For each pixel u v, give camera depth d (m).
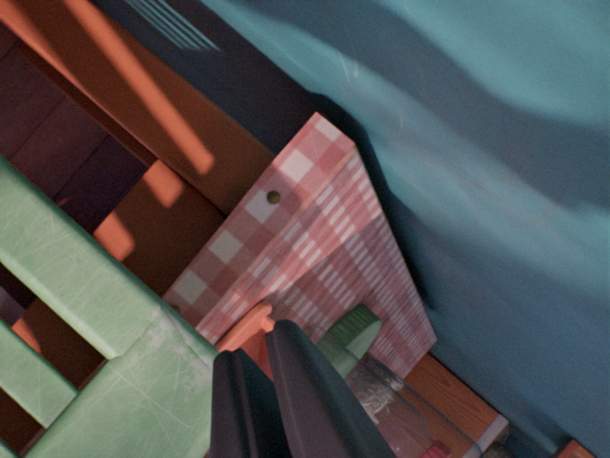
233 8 0.827
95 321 0.708
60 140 2.268
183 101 0.889
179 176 0.895
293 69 0.863
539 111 0.487
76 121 2.268
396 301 1.342
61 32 0.913
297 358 0.122
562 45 0.398
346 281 1.077
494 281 1.035
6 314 2.234
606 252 0.614
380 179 1.021
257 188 0.831
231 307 0.845
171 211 0.890
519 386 1.865
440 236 1.047
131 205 0.895
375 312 1.287
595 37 0.369
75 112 2.242
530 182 0.609
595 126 0.447
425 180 0.850
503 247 0.846
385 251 1.122
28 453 0.704
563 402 1.532
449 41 0.498
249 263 0.823
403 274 1.268
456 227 0.932
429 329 1.699
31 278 0.711
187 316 0.822
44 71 1.924
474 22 0.449
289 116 1.114
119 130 1.887
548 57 0.420
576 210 0.585
